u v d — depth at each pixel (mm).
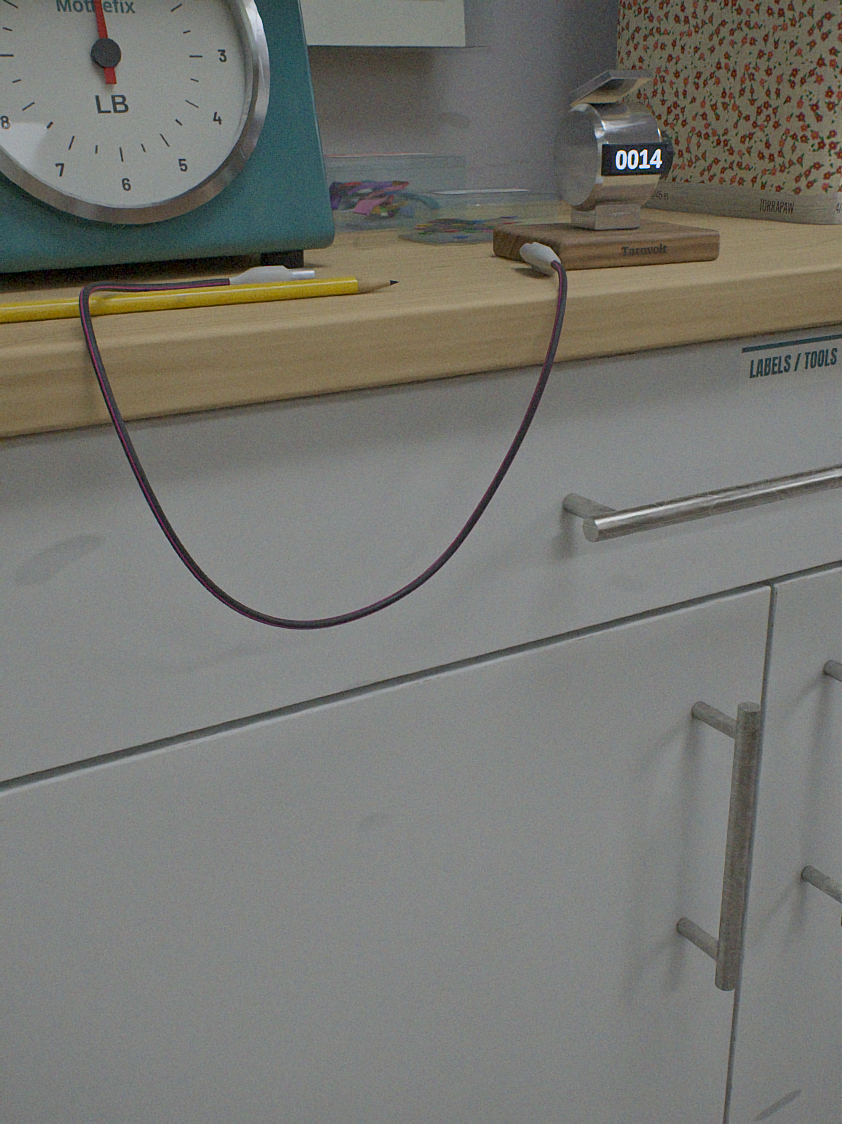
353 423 486
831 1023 782
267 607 490
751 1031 740
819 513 639
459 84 887
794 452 617
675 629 610
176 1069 531
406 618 525
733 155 783
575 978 646
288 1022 555
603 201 579
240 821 512
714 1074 733
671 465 578
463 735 560
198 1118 545
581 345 514
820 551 648
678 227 599
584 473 552
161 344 423
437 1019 603
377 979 575
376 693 529
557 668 577
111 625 458
